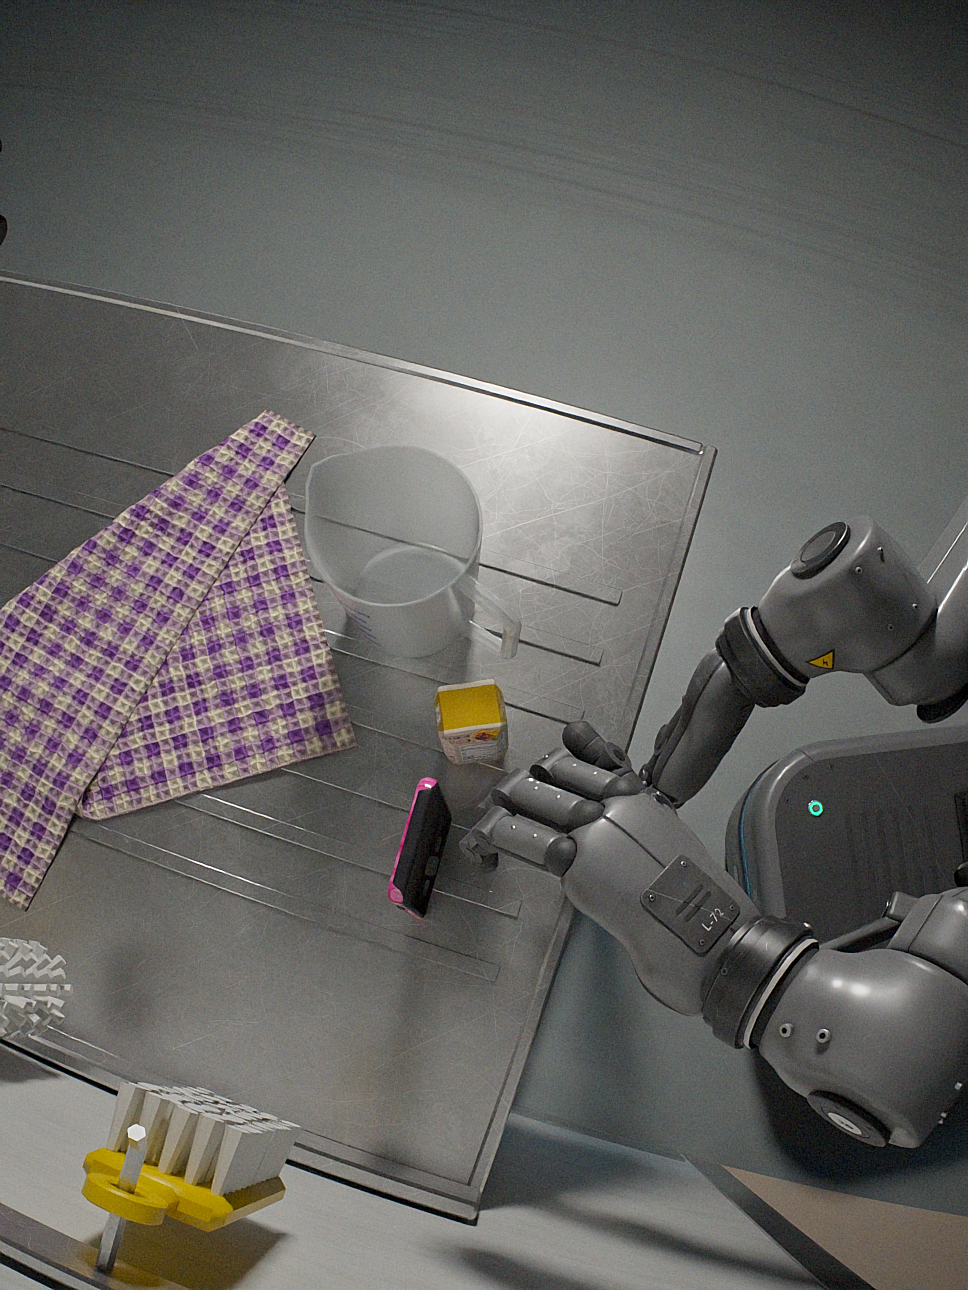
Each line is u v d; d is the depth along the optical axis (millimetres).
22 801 856
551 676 886
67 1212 451
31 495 936
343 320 1980
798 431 1910
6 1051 740
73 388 964
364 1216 658
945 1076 449
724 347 1956
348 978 826
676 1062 1635
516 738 874
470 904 840
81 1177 516
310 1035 814
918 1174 1574
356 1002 821
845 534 655
